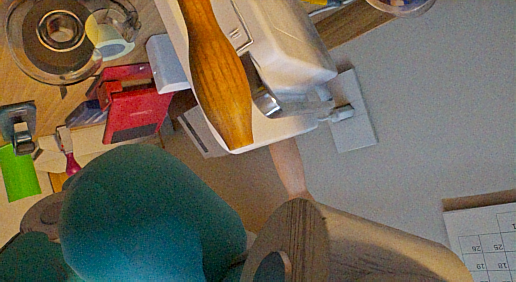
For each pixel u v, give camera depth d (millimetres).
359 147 552
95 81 470
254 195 765
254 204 771
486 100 413
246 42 218
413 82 479
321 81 355
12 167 626
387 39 493
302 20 331
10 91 393
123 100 463
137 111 499
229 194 827
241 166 776
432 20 442
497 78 398
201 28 163
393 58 493
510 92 390
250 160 752
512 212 403
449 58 437
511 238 408
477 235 440
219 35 164
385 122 522
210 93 158
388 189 538
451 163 460
